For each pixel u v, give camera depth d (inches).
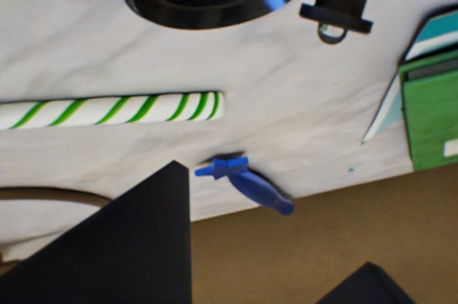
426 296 18.07
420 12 9.06
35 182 12.94
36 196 13.11
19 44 7.87
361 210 18.91
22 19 7.37
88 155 12.03
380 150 15.48
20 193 12.90
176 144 12.37
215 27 5.53
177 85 9.85
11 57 8.13
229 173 13.77
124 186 14.35
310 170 16.02
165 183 2.13
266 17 8.38
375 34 9.45
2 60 8.16
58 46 8.09
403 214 18.68
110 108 9.62
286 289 18.75
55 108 9.39
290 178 16.40
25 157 11.52
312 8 4.48
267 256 19.06
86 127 10.74
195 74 9.60
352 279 2.63
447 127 12.89
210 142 12.63
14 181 12.64
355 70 10.59
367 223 18.79
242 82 10.20
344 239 18.80
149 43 8.45
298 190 17.79
